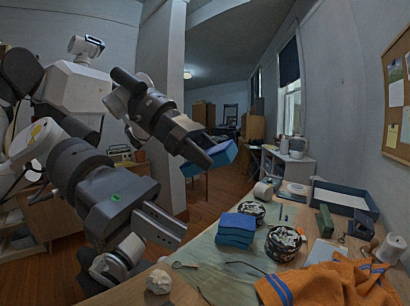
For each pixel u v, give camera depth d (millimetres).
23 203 505
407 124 197
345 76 740
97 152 157
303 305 142
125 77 234
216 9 1341
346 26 542
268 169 1875
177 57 1103
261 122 2747
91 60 1076
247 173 3019
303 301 149
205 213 1653
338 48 724
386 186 316
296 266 251
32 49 555
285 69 1902
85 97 330
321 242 295
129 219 144
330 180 1005
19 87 144
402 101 212
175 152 235
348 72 695
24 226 634
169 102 264
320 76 1078
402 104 215
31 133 120
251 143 2572
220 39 2437
